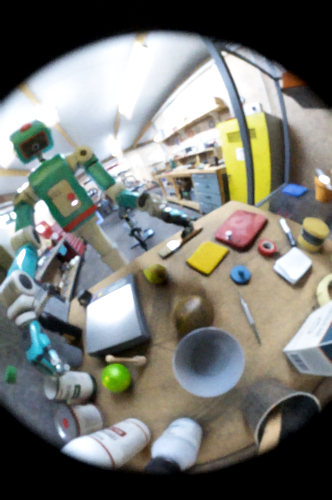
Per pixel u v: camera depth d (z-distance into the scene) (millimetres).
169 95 1137
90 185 4963
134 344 214
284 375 78
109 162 4725
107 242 532
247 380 105
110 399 133
